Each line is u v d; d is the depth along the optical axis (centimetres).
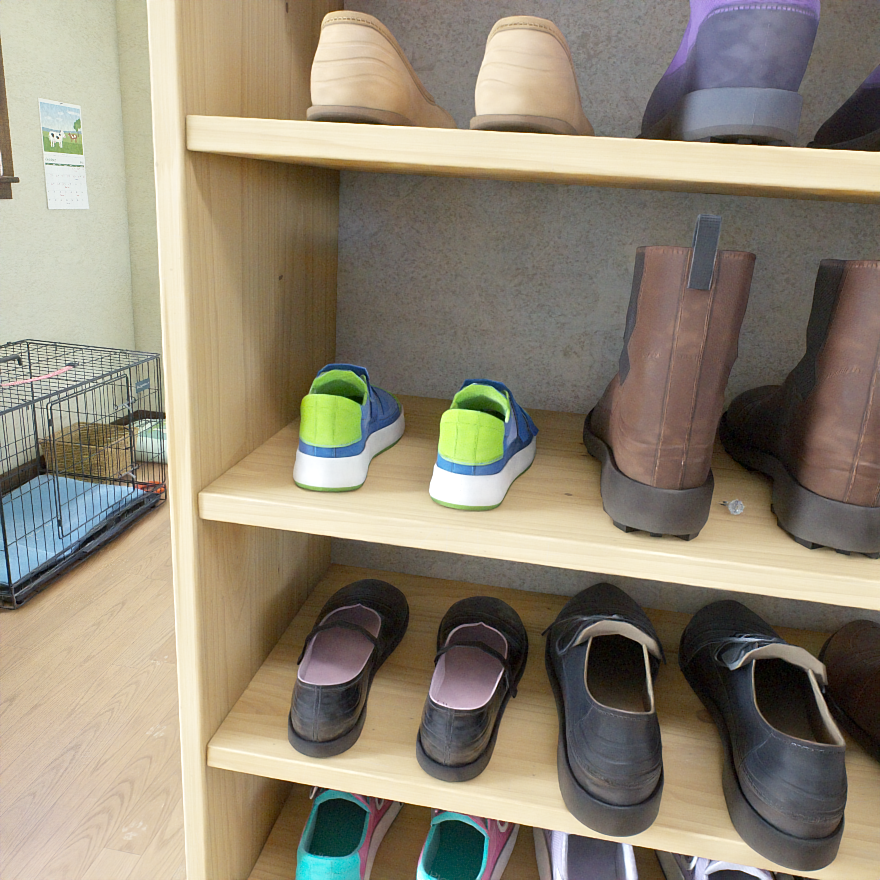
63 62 324.9
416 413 72.0
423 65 69.2
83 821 161.5
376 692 64.0
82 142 342.5
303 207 64.3
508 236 72.2
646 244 70.3
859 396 44.2
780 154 39.0
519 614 77.4
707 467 47.3
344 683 55.8
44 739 183.8
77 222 345.9
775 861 49.1
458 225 72.7
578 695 55.3
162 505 317.9
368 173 72.8
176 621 53.6
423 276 74.7
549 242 71.7
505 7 66.7
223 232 50.2
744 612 72.0
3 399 300.7
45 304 330.9
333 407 50.6
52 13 315.1
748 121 40.9
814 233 67.6
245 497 50.4
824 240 67.7
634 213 69.7
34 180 315.7
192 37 43.6
